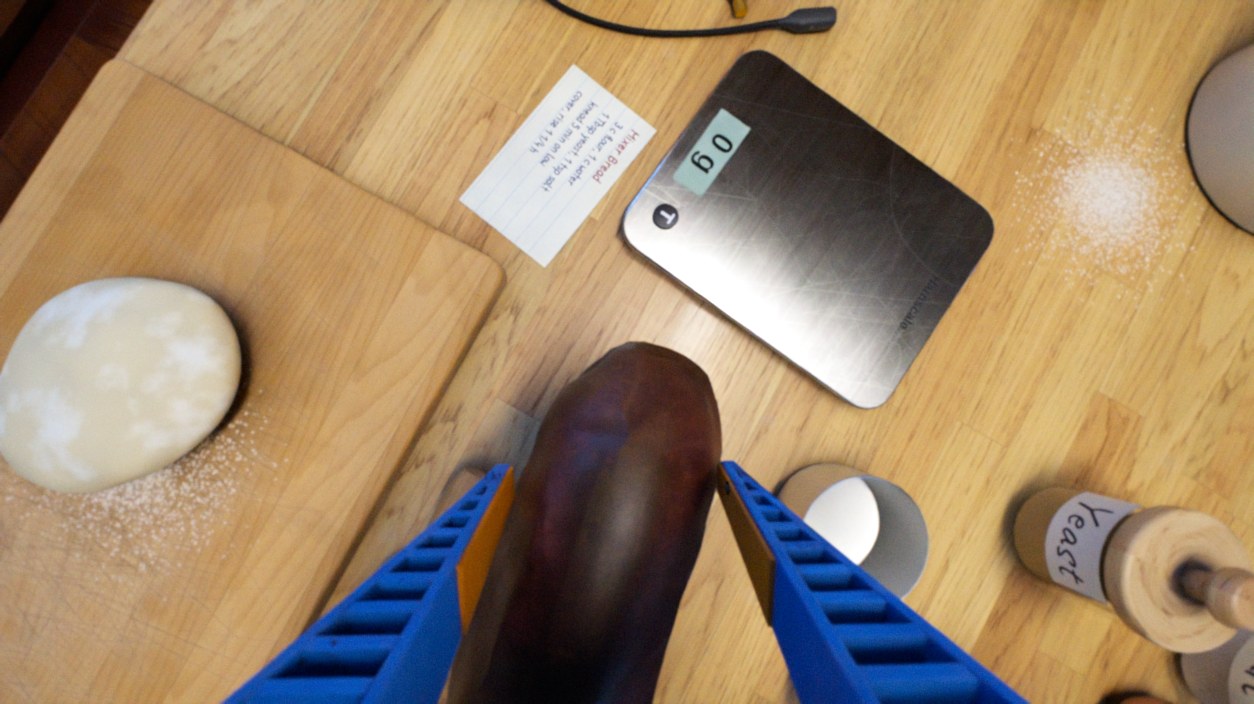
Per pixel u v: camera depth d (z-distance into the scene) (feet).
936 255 1.158
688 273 1.125
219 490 1.037
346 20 1.173
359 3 1.177
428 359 1.073
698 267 1.127
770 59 1.161
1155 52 1.279
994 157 1.241
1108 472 1.215
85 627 1.010
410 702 0.250
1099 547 0.964
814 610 0.274
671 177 1.134
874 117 1.230
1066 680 1.184
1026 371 1.217
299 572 1.037
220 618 1.024
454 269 1.085
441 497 1.031
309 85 1.161
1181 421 1.232
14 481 1.017
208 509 1.034
